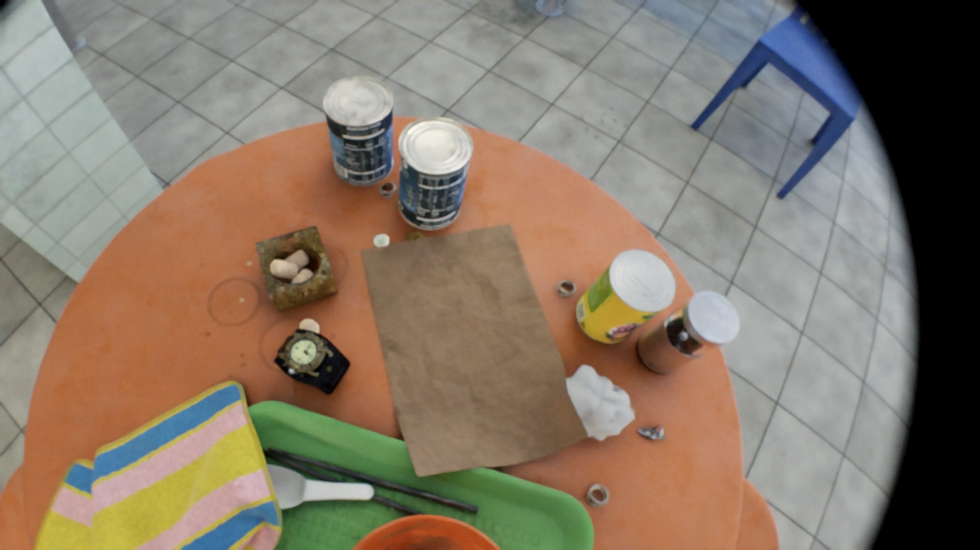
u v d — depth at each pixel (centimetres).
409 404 52.0
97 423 50.8
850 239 152.3
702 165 162.1
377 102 54.7
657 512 48.0
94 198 125.6
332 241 60.1
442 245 59.9
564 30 189.1
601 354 54.7
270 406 49.6
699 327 43.7
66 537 45.9
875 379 131.6
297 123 165.6
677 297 57.7
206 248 59.5
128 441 50.0
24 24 80.7
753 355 134.4
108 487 47.1
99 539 44.2
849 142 172.8
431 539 43.5
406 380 53.1
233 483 44.8
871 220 156.6
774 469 121.4
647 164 161.2
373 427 51.2
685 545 46.7
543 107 170.4
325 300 56.9
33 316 136.2
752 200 156.8
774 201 157.1
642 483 49.2
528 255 59.7
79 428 50.5
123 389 52.4
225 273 58.2
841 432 125.1
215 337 54.9
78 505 47.2
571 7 196.0
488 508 47.7
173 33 186.8
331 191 63.0
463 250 59.7
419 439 49.0
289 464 48.6
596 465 49.9
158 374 53.1
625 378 53.7
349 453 49.6
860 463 121.3
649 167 160.7
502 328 55.7
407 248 59.4
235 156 65.3
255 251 59.4
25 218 110.3
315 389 52.7
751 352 134.7
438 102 170.3
